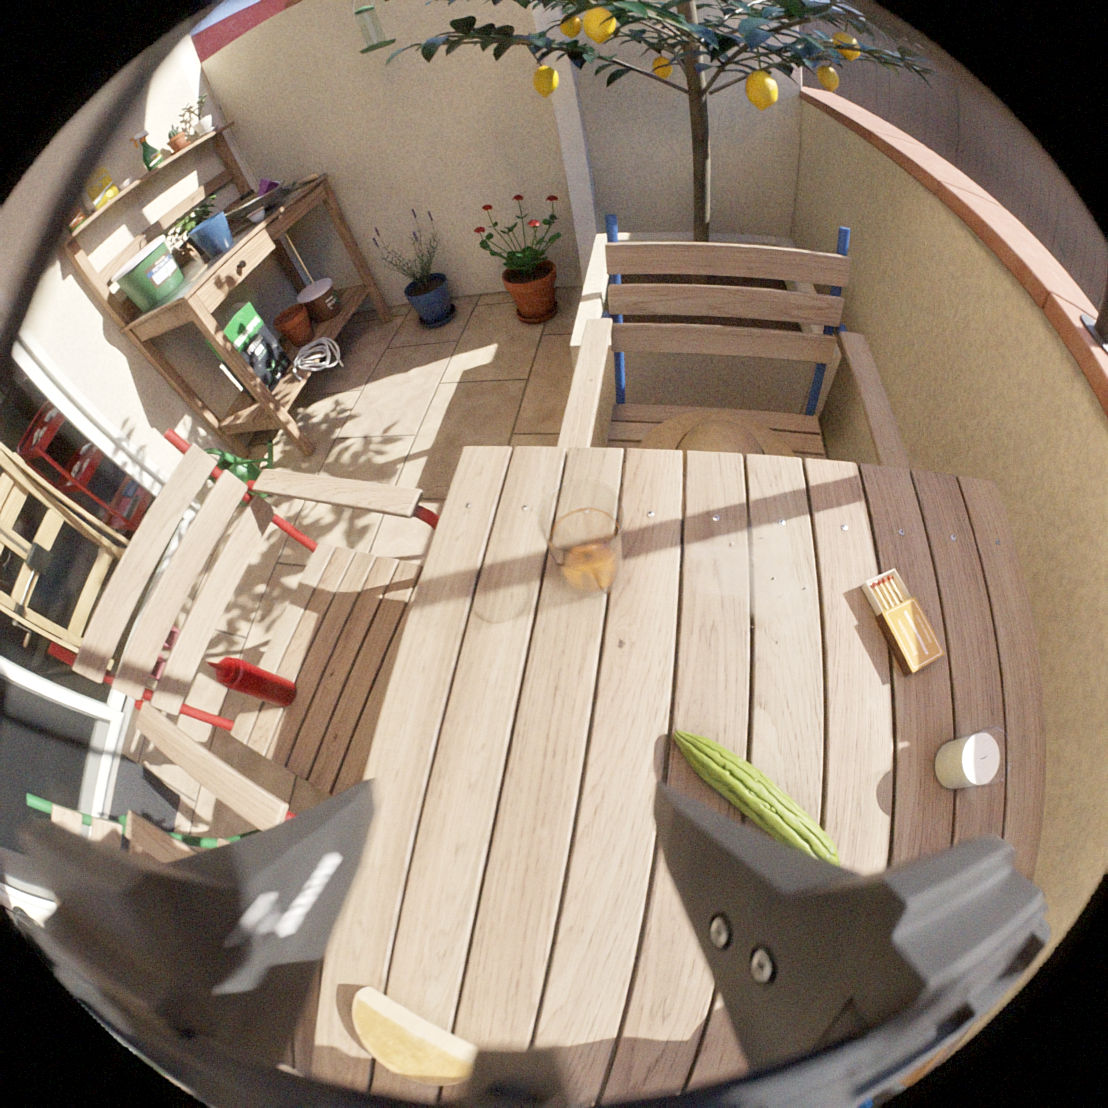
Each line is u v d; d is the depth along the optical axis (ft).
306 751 2.450
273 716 2.596
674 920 1.049
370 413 6.094
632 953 1.022
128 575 1.979
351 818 0.294
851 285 3.459
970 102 4.373
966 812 0.962
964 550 1.363
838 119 2.642
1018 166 4.314
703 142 2.736
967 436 1.975
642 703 1.376
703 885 0.262
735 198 4.939
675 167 4.758
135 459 4.634
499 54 2.058
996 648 1.187
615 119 4.314
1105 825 0.505
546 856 1.204
